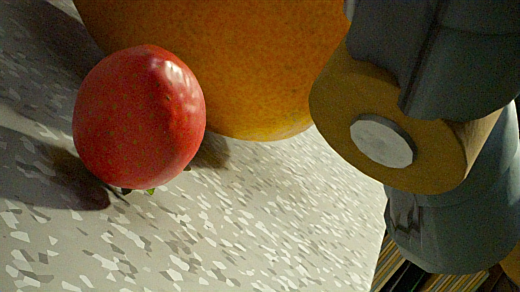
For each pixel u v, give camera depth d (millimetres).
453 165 52
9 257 91
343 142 58
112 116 110
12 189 105
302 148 269
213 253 135
